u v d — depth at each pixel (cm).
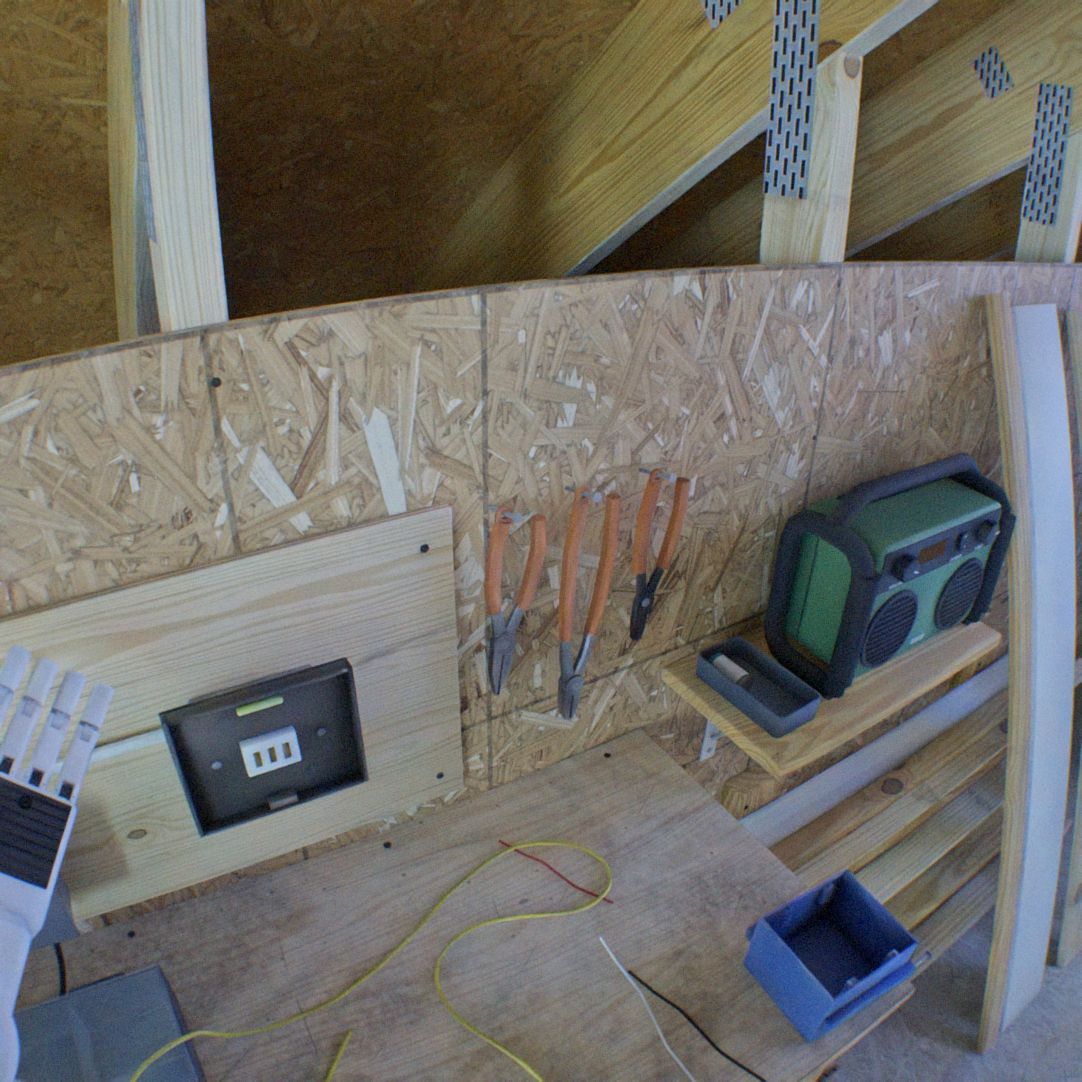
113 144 74.1
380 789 72.6
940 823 125.9
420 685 69.5
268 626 59.2
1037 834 109.8
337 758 65.1
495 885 71.4
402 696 69.0
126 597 52.2
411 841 75.8
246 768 60.5
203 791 59.5
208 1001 58.9
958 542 81.0
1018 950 113.3
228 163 97.5
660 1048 56.6
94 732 46.4
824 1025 53.7
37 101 70.1
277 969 62.4
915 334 86.5
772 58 71.5
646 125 91.0
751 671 86.0
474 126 107.5
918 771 112.1
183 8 39.4
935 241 179.0
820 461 86.8
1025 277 95.0
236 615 57.4
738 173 148.0
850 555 73.9
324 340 53.0
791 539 81.0
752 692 82.9
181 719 54.5
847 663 77.6
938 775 112.8
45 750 43.4
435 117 102.2
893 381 87.9
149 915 66.0
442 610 67.1
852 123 69.2
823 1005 53.5
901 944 57.9
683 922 67.4
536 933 66.7
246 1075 53.4
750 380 75.5
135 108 47.3
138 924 65.0
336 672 59.8
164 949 63.0
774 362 76.1
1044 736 106.5
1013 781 102.6
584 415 67.2
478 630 71.7
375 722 68.7
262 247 126.4
